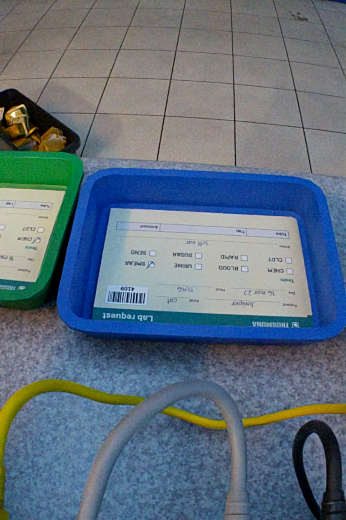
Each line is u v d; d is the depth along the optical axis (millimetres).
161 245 338
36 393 164
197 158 1710
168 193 352
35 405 270
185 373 288
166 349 297
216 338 267
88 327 265
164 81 2016
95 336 292
